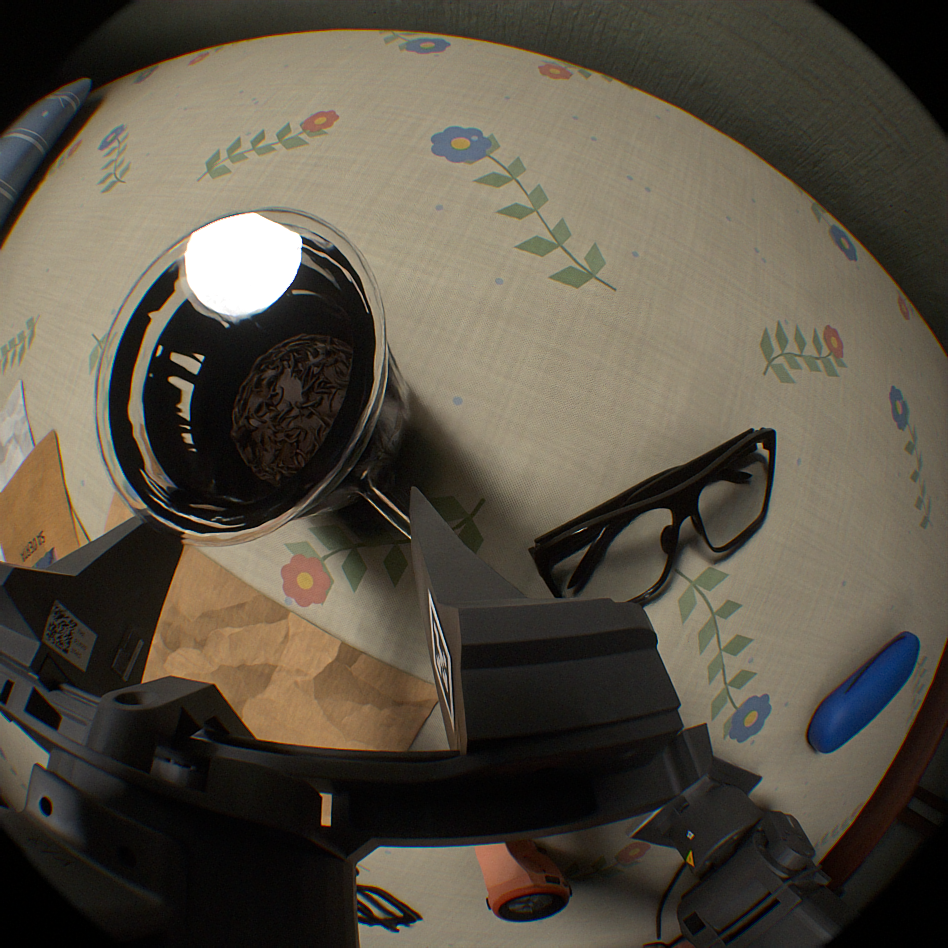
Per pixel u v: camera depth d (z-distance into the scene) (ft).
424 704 0.691
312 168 0.712
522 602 0.208
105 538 0.280
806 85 0.502
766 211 0.760
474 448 0.712
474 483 0.711
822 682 0.735
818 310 0.756
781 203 0.762
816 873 0.268
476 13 0.786
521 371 0.717
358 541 0.700
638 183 0.744
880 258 0.956
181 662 0.663
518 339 0.719
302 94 0.717
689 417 0.725
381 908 0.671
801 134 0.727
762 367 0.736
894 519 0.757
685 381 0.729
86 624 0.226
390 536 0.702
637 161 0.746
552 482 0.717
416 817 0.172
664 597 0.720
